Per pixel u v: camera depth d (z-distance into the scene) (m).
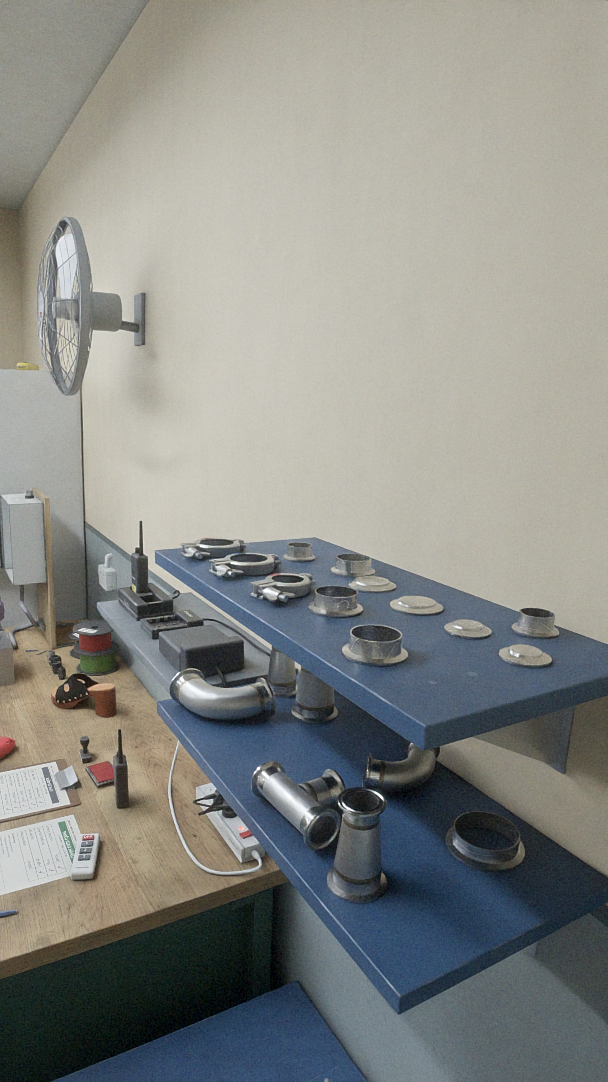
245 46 1.311
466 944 0.627
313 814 0.757
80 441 2.802
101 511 2.616
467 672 0.618
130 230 2.046
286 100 1.191
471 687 0.585
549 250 0.733
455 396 0.881
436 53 0.854
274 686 1.161
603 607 0.711
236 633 1.494
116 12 1.836
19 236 3.982
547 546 0.770
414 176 0.914
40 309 1.872
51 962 1.162
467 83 0.813
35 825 1.485
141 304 1.963
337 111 1.057
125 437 2.247
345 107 1.038
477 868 0.734
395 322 0.976
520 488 0.798
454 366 0.878
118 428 2.315
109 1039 1.339
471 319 0.845
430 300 0.908
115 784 1.551
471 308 0.843
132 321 2.089
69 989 1.269
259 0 1.248
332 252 1.103
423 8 0.867
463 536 0.889
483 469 0.848
